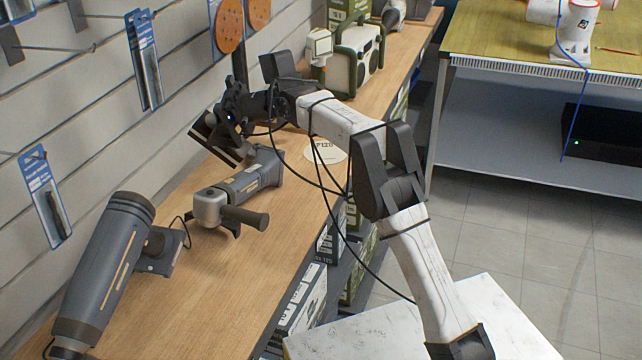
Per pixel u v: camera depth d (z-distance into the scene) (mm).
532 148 2733
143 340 978
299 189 1347
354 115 811
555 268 2361
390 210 746
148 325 1006
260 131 1579
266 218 1092
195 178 1388
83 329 796
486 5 2729
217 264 1135
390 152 787
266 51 1701
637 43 2309
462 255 2430
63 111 954
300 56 2088
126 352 957
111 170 1109
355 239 1779
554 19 2103
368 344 920
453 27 2478
